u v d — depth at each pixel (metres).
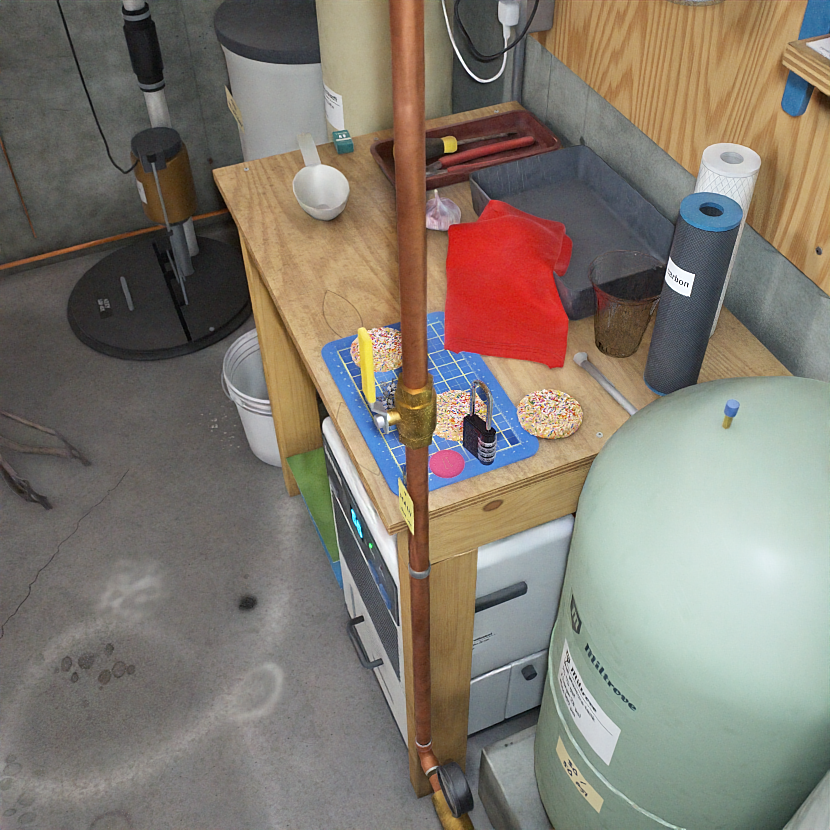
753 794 0.844
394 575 1.228
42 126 2.346
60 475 2.087
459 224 1.261
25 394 2.266
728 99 1.097
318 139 1.829
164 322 2.407
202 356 2.349
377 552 1.268
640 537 0.797
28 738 1.661
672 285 1.009
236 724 1.678
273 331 1.697
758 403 0.825
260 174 1.462
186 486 2.061
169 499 2.036
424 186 0.670
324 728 1.671
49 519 2.002
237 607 1.847
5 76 2.226
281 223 1.370
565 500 1.105
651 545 0.787
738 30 1.044
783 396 0.831
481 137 1.498
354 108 1.562
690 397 0.879
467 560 1.109
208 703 1.707
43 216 2.513
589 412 1.099
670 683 0.780
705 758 0.822
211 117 2.515
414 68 0.598
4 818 1.561
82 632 1.811
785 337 1.162
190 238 2.563
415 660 1.162
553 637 1.092
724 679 0.743
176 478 2.077
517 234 1.230
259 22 1.745
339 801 1.580
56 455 2.108
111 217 2.597
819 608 0.719
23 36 2.181
